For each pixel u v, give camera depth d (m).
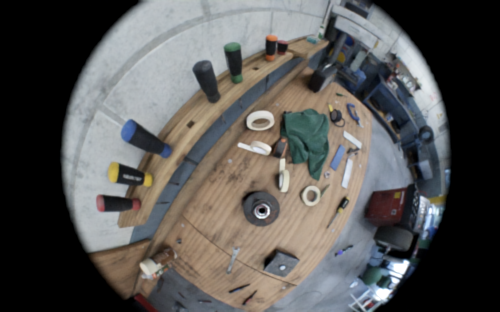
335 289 0.756
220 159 0.484
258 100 0.463
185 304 0.212
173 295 0.229
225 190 0.449
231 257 0.365
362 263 0.865
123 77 0.059
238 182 0.458
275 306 0.744
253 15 0.134
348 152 0.484
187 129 0.190
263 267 0.351
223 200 0.437
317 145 0.464
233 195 0.443
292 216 0.418
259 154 0.490
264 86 0.458
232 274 0.336
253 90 0.409
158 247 0.327
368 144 0.510
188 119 0.196
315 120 0.500
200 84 0.152
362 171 0.464
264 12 0.138
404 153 1.410
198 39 0.116
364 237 1.039
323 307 0.594
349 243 1.047
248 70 0.237
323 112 0.560
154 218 0.280
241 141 0.507
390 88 0.920
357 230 1.096
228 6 0.084
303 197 0.420
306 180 0.459
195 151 0.341
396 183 1.251
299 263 0.351
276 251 0.361
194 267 0.335
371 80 1.385
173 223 0.384
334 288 0.771
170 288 0.251
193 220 0.409
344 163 0.478
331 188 0.446
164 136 0.182
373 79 1.291
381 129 1.610
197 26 0.092
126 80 0.067
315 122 0.494
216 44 0.153
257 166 0.476
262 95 0.472
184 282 0.290
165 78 0.127
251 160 0.483
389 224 0.674
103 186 0.082
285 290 0.299
